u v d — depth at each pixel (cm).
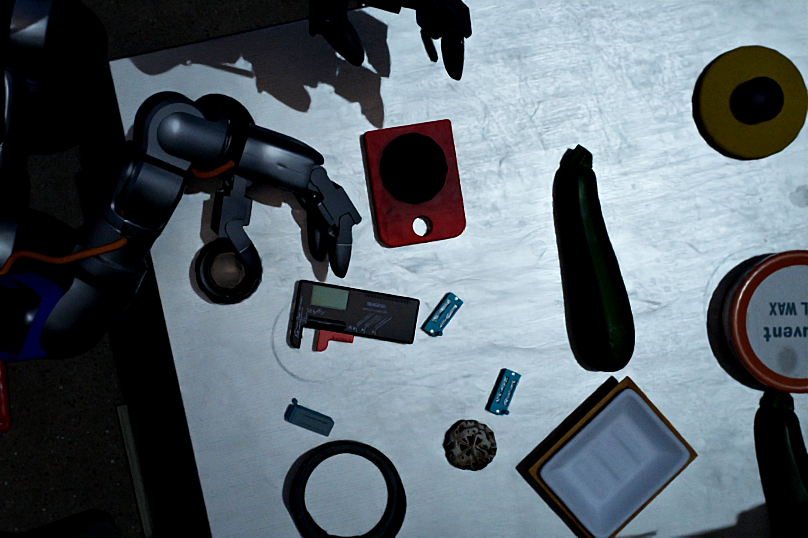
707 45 143.2
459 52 113.1
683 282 143.2
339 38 115.3
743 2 143.4
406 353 141.5
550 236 142.3
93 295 127.6
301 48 140.7
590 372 142.7
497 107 141.9
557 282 142.4
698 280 143.3
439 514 141.8
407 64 141.4
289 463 140.9
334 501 141.2
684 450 138.2
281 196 140.7
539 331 142.3
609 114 142.6
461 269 141.8
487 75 141.8
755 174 143.6
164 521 225.6
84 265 126.8
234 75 140.3
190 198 140.1
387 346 141.4
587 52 142.5
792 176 143.8
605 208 142.7
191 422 140.3
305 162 127.6
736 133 141.5
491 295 142.0
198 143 125.2
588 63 142.5
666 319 143.1
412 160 139.0
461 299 141.8
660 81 142.9
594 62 142.5
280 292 140.7
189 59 140.0
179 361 140.2
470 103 141.8
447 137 139.5
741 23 143.4
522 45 142.0
